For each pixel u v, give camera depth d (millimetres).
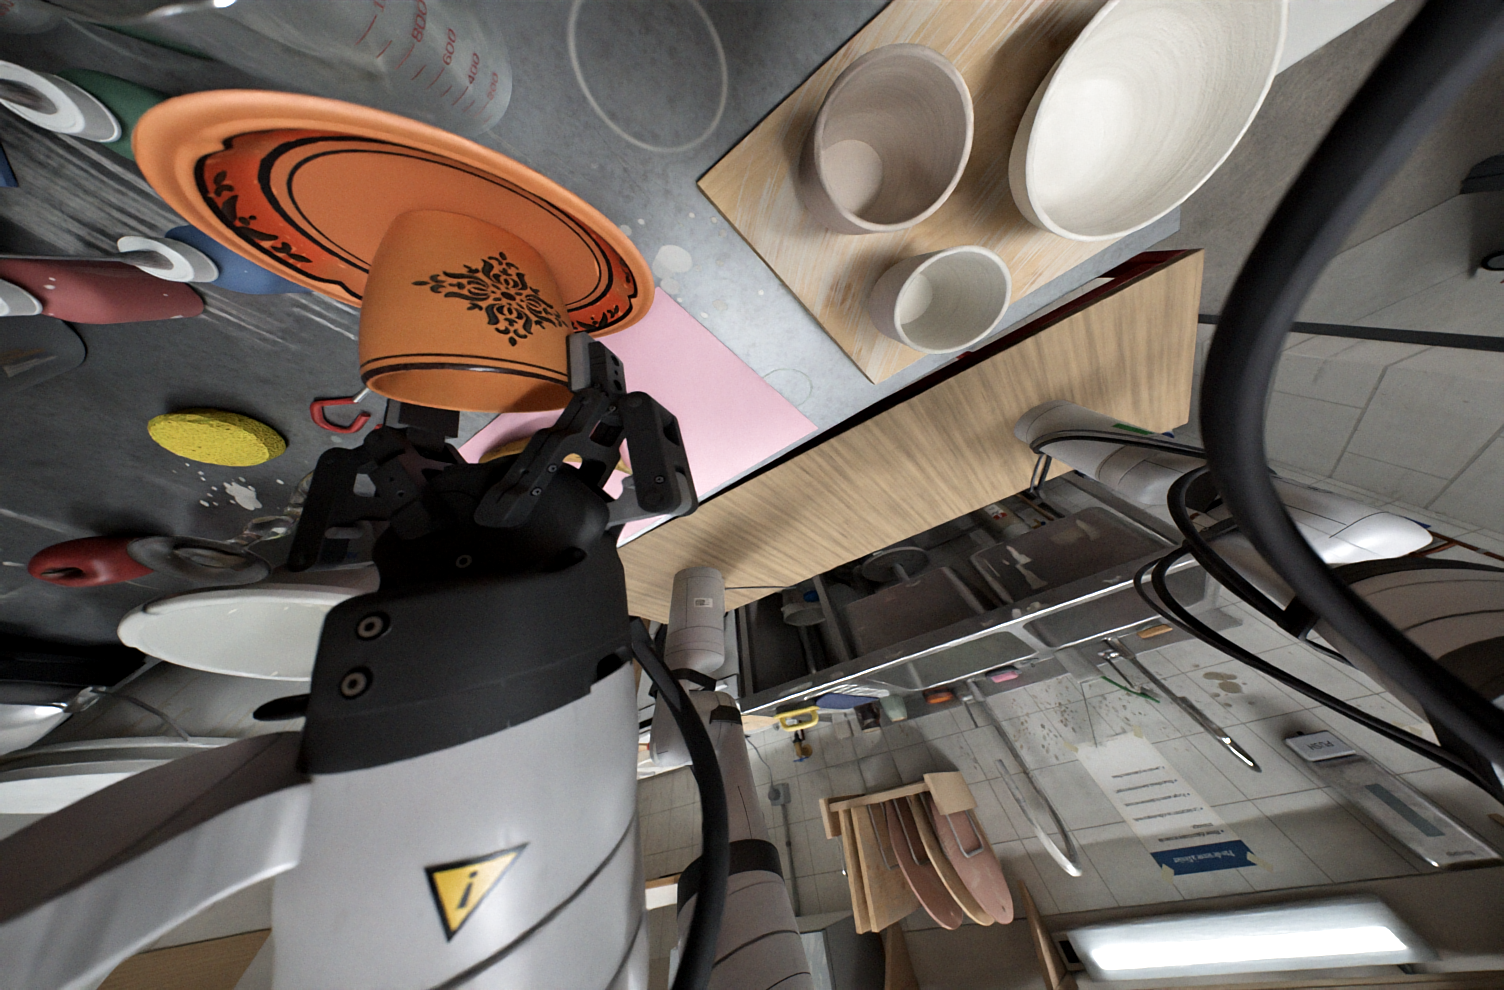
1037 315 1231
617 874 89
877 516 644
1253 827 849
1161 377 510
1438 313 1490
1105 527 1022
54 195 212
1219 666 1051
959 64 218
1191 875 849
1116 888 891
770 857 317
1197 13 187
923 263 220
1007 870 1002
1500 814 716
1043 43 217
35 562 330
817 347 349
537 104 215
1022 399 501
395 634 82
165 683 429
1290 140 978
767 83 223
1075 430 435
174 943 1497
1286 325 56
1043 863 977
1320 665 956
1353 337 948
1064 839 936
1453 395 810
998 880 942
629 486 115
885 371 360
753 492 553
